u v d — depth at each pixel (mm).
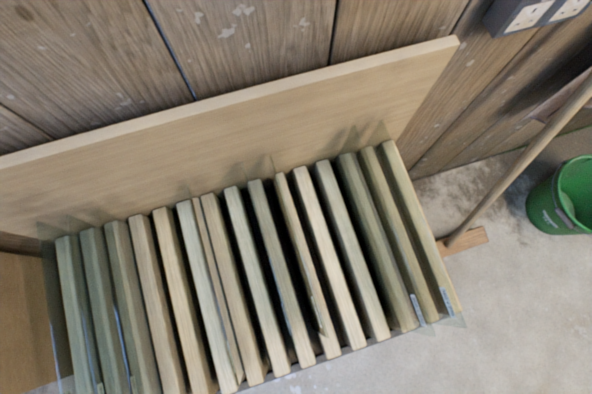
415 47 472
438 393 1284
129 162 498
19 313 715
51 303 821
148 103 454
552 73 816
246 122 498
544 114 898
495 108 926
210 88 467
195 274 677
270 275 797
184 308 660
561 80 878
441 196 1485
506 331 1347
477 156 1452
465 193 1492
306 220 778
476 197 1488
